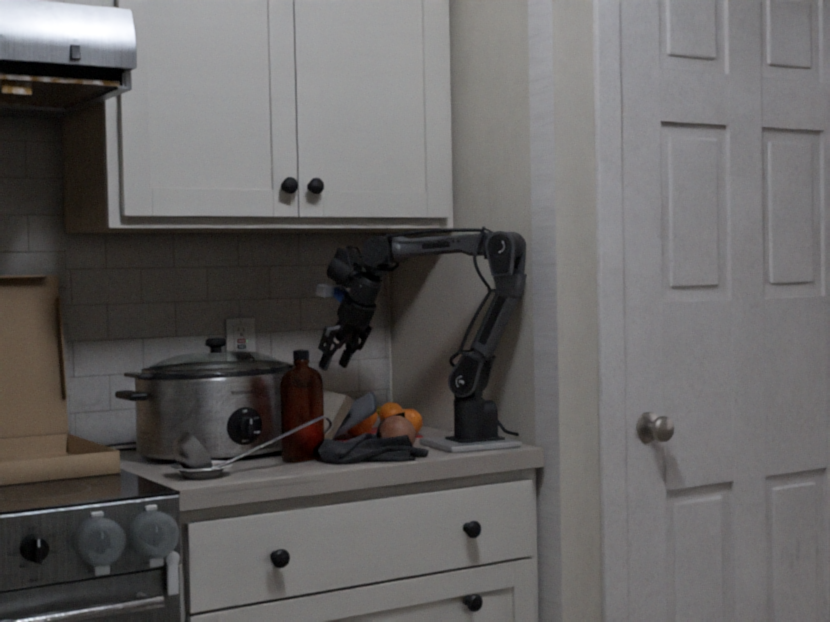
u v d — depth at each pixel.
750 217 2.778
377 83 2.672
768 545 2.840
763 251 2.816
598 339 2.551
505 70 2.623
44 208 2.614
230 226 2.515
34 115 2.567
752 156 2.778
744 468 2.781
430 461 2.394
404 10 2.704
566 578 2.524
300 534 2.263
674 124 2.670
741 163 2.761
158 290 2.746
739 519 2.776
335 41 2.618
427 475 2.391
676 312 2.668
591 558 2.557
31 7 2.134
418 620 2.406
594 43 2.530
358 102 2.649
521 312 2.604
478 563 2.468
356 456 2.370
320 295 2.676
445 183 2.757
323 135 2.607
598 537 2.566
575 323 2.526
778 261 2.832
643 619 2.633
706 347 2.716
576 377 2.529
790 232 2.851
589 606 2.557
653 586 2.647
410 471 2.371
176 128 2.439
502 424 2.676
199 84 2.462
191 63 2.453
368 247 2.615
